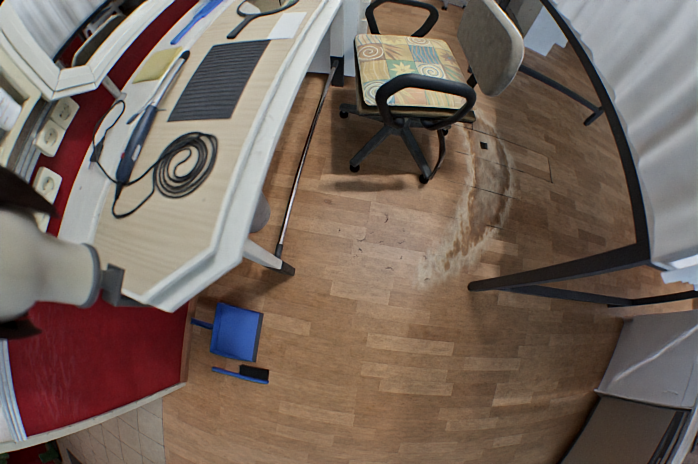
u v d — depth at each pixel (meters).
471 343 1.071
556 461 0.882
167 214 0.353
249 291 1.082
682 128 0.156
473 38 0.703
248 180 0.421
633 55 0.228
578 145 1.411
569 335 1.088
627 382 0.767
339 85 1.351
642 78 0.217
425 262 1.150
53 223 0.307
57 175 0.280
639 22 0.157
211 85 0.414
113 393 0.485
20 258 0.092
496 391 1.015
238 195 0.414
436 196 1.229
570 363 1.048
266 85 0.419
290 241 1.143
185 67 0.436
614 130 0.365
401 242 1.165
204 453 0.860
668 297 0.644
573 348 1.069
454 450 0.935
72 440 0.657
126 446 0.782
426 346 1.062
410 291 1.117
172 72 0.382
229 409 0.942
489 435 0.954
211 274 0.380
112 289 0.301
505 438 0.947
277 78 0.427
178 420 0.894
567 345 1.074
